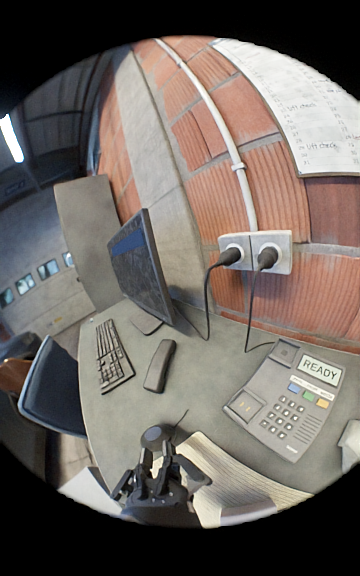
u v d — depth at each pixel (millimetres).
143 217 248
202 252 423
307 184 126
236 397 169
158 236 538
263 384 167
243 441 93
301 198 149
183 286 578
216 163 230
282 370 170
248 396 161
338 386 71
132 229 301
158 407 196
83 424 149
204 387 231
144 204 500
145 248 286
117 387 250
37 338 674
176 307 598
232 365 267
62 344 1521
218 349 328
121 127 318
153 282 321
